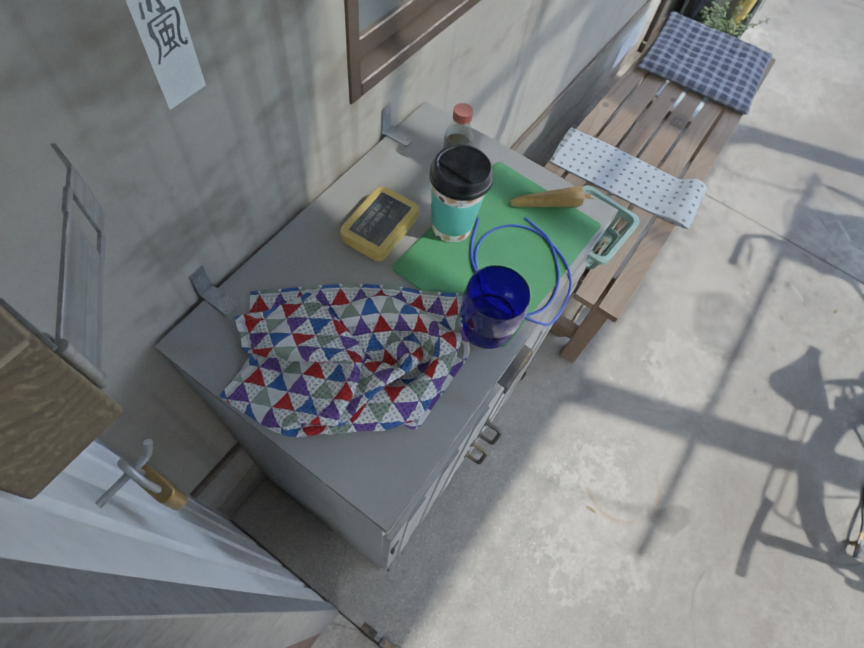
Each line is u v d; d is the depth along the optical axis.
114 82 0.479
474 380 0.739
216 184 0.668
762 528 1.508
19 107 0.422
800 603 1.421
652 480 1.549
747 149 2.228
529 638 1.338
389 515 0.650
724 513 1.520
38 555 0.208
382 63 0.824
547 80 1.589
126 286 0.636
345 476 0.667
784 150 2.246
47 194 0.485
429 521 1.451
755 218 2.051
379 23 0.809
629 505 1.511
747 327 1.817
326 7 0.651
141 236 0.612
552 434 1.590
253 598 0.504
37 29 0.401
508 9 1.085
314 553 1.392
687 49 1.778
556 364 1.697
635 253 1.394
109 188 0.539
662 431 1.621
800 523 1.522
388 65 0.831
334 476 0.666
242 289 0.777
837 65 2.569
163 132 0.556
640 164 1.534
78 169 0.498
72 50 0.432
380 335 0.757
